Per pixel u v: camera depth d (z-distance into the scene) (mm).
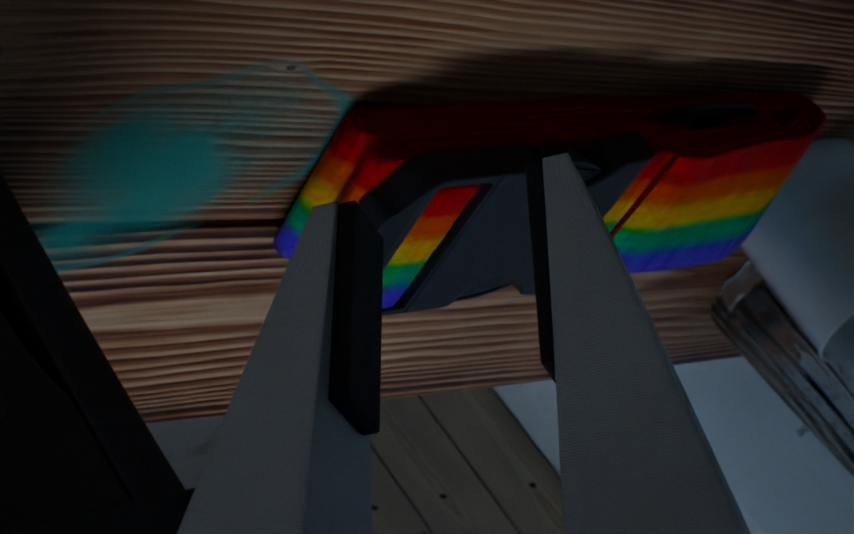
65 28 283
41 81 293
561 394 139
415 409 1919
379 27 324
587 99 383
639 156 364
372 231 174
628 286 147
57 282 271
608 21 358
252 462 145
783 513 790
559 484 1926
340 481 148
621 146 365
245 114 331
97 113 309
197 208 355
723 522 122
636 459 130
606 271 150
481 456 1904
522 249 377
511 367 515
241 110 329
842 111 451
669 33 373
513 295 467
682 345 565
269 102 331
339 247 167
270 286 401
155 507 236
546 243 157
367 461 157
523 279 391
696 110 389
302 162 357
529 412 1976
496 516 1830
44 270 272
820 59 417
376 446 1836
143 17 290
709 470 127
